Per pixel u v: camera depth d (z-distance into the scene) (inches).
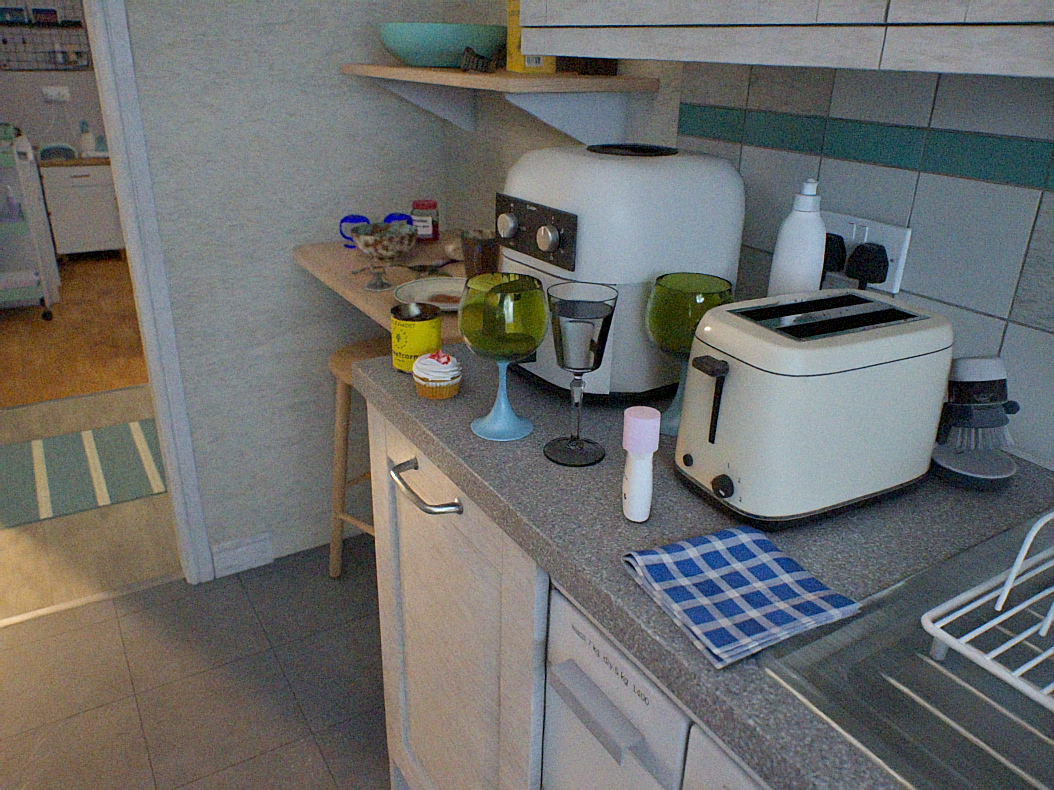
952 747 22.10
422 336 44.76
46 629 78.28
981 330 38.57
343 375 73.86
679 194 38.90
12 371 137.63
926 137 39.15
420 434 39.90
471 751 43.86
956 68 25.25
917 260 40.71
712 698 23.85
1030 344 36.76
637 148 43.65
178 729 67.37
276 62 72.14
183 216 72.60
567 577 29.95
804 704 23.17
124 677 72.68
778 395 29.24
